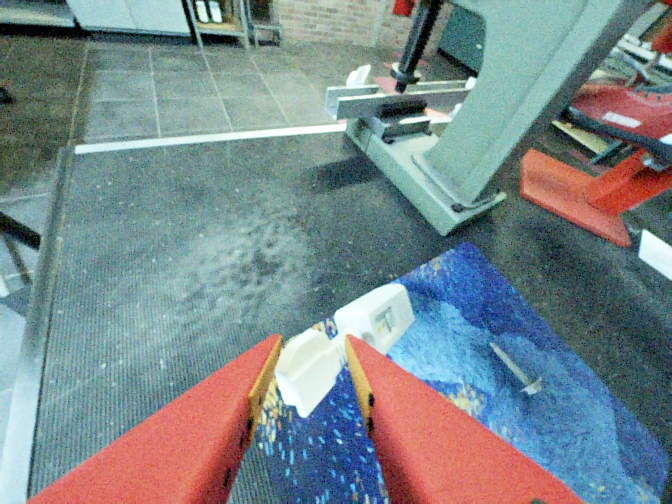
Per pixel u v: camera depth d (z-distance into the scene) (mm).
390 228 381
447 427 62
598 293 393
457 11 3508
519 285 367
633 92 343
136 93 1702
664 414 293
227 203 343
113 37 2043
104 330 226
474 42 3429
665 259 493
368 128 453
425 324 296
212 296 265
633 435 268
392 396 77
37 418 184
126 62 1915
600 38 203
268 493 187
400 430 61
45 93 1510
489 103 300
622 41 2218
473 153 342
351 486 198
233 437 63
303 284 295
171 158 372
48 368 202
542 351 307
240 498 182
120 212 301
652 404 297
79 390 198
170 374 217
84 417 189
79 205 295
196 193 342
